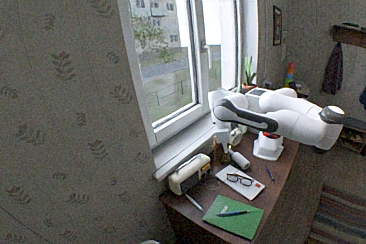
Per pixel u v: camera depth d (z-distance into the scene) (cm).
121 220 61.7
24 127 29.3
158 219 83.3
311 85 208.1
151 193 71.4
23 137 29.5
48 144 34.6
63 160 38.6
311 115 61.3
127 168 56.7
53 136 35.2
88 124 41.7
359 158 161.6
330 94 193.1
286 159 85.0
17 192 29.7
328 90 186.7
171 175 69.8
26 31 23.2
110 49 39.4
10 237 27.1
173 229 98.0
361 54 135.3
